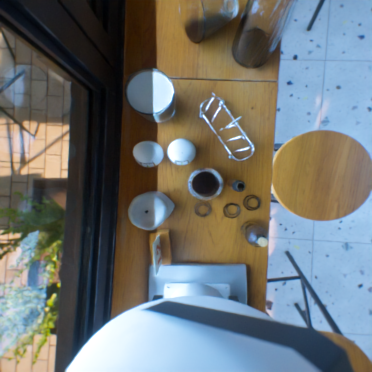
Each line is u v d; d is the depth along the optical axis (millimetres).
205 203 514
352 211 814
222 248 514
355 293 1555
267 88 508
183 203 515
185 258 516
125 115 516
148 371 51
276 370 54
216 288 495
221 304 77
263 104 508
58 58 317
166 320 68
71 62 344
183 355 54
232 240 513
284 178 818
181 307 70
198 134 513
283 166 818
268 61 507
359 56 1540
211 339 60
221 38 509
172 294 498
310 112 1551
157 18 512
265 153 509
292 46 1549
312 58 1547
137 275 519
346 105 1545
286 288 1566
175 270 502
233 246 513
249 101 509
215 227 514
